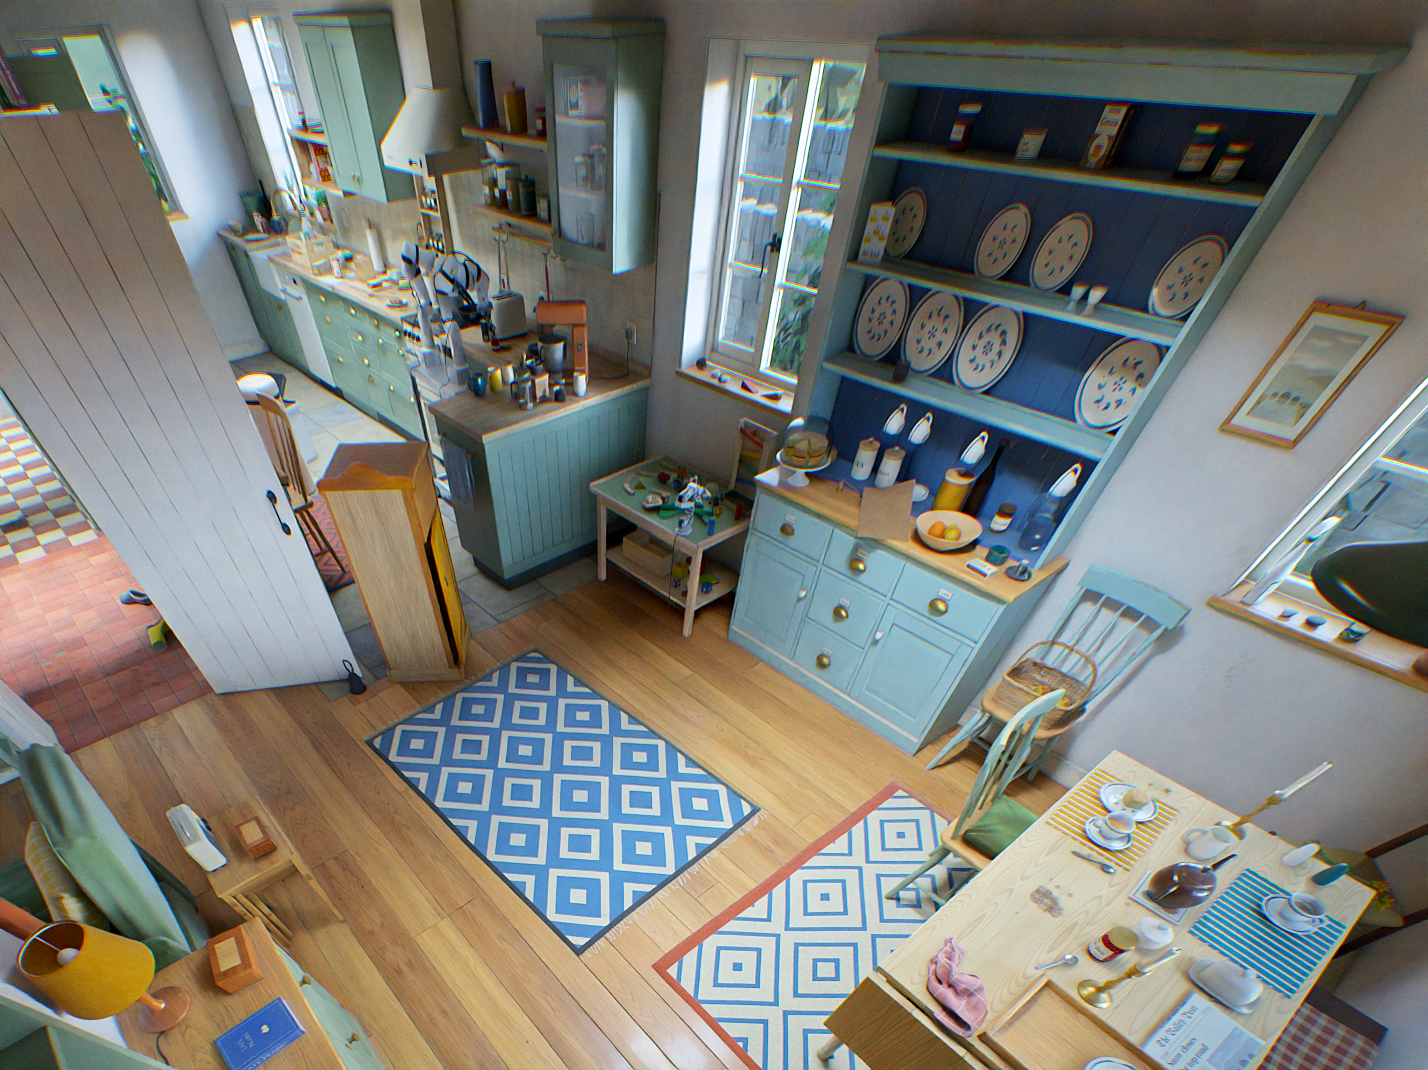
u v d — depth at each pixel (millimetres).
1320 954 1622
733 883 2721
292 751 3249
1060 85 1726
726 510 3409
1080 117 1845
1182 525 2168
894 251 2342
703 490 3189
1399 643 2023
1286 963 1610
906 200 2254
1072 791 1957
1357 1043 1766
